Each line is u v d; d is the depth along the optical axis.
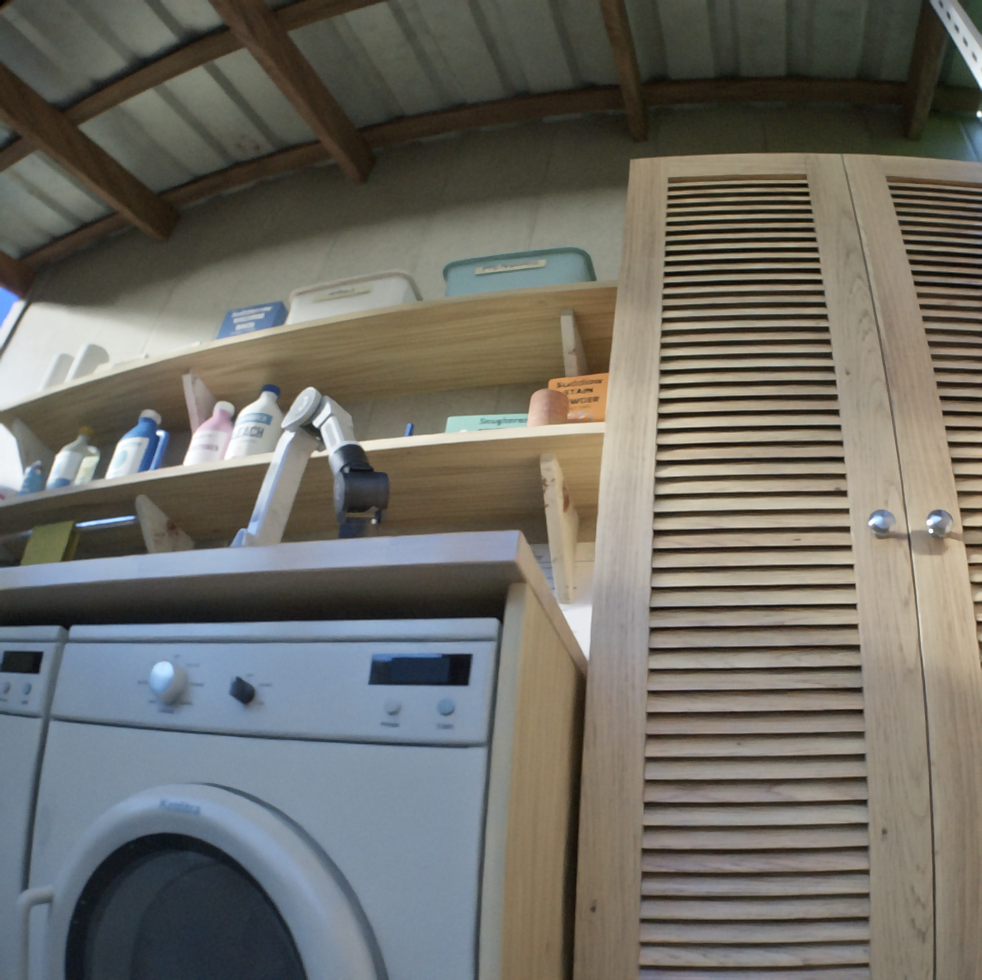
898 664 0.937
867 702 0.923
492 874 0.672
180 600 0.835
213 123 1.861
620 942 0.843
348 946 0.621
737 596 0.997
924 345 1.119
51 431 1.746
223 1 1.211
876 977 0.801
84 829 0.715
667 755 0.925
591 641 0.985
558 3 1.649
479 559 0.747
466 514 1.562
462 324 1.539
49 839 0.713
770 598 0.989
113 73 1.463
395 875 0.678
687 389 1.133
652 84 1.967
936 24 1.473
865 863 0.855
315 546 0.774
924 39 1.583
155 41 1.404
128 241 2.284
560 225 1.931
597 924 0.853
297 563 0.768
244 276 2.036
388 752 0.724
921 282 1.600
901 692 0.924
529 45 1.787
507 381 1.710
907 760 0.892
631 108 1.895
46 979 0.600
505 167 2.076
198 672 0.772
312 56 1.678
